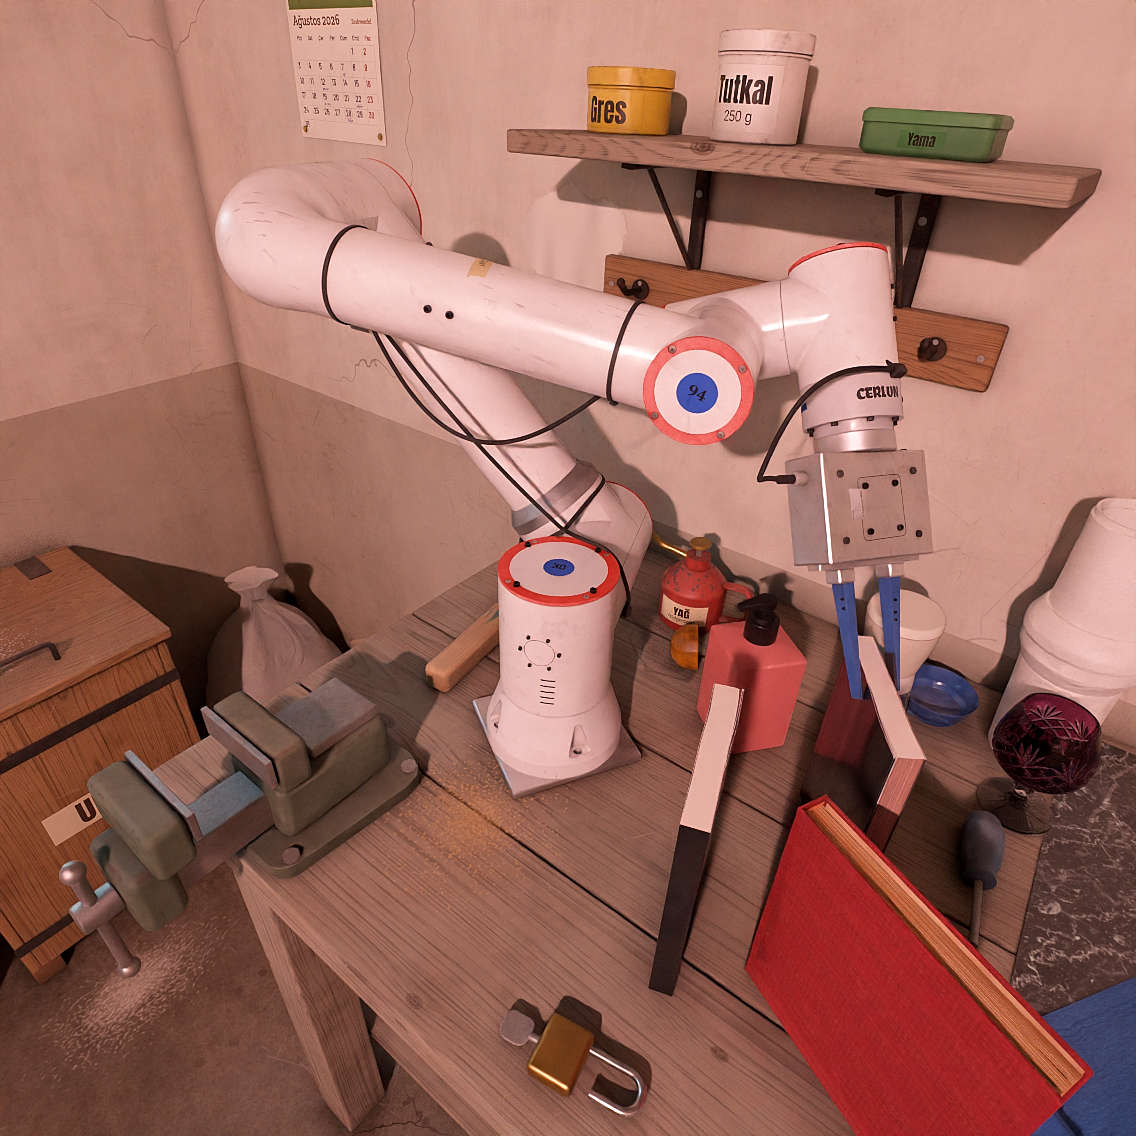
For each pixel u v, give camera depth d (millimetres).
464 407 725
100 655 1208
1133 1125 494
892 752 513
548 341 526
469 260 543
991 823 671
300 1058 1255
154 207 1419
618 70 709
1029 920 627
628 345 515
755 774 760
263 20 1168
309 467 1681
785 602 1030
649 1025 546
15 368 1329
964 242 714
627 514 798
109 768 564
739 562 1049
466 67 976
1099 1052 534
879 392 551
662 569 1088
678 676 886
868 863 445
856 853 451
